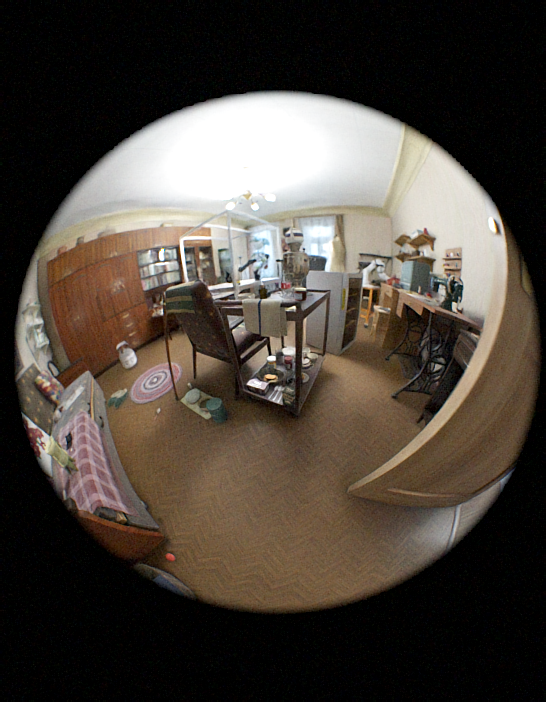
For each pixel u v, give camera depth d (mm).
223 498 486
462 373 427
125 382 1258
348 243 3081
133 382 1266
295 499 492
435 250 810
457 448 125
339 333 1402
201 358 1665
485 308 291
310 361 1226
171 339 2255
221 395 1146
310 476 594
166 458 630
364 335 1956
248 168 1056
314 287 1397
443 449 143
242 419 945
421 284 1035
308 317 1619
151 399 1058
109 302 1325
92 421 409
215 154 606
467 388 103
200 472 599
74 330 805
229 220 1160
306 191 1915
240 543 277
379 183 1045
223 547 241
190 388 1217
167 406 1015
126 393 1053
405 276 1235
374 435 734
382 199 1544
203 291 699
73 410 316
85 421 325
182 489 484
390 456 584
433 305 600
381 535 208
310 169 1134
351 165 822
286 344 1834
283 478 597
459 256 442
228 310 694
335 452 695
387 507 335
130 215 1064
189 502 428
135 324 1875
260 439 812
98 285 1046
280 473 623
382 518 293
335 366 1393
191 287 676
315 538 295
